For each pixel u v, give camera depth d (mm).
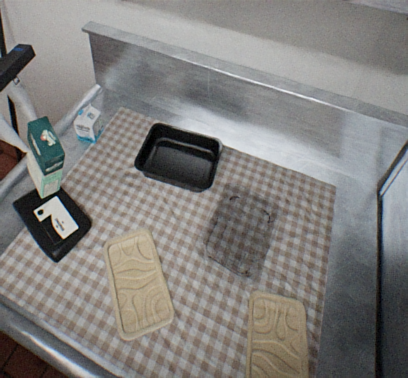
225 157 1080
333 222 932
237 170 1046
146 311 763
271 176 1033
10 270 820
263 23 906
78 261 839
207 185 942
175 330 740
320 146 1024
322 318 765
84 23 1190
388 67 833
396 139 904
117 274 815
